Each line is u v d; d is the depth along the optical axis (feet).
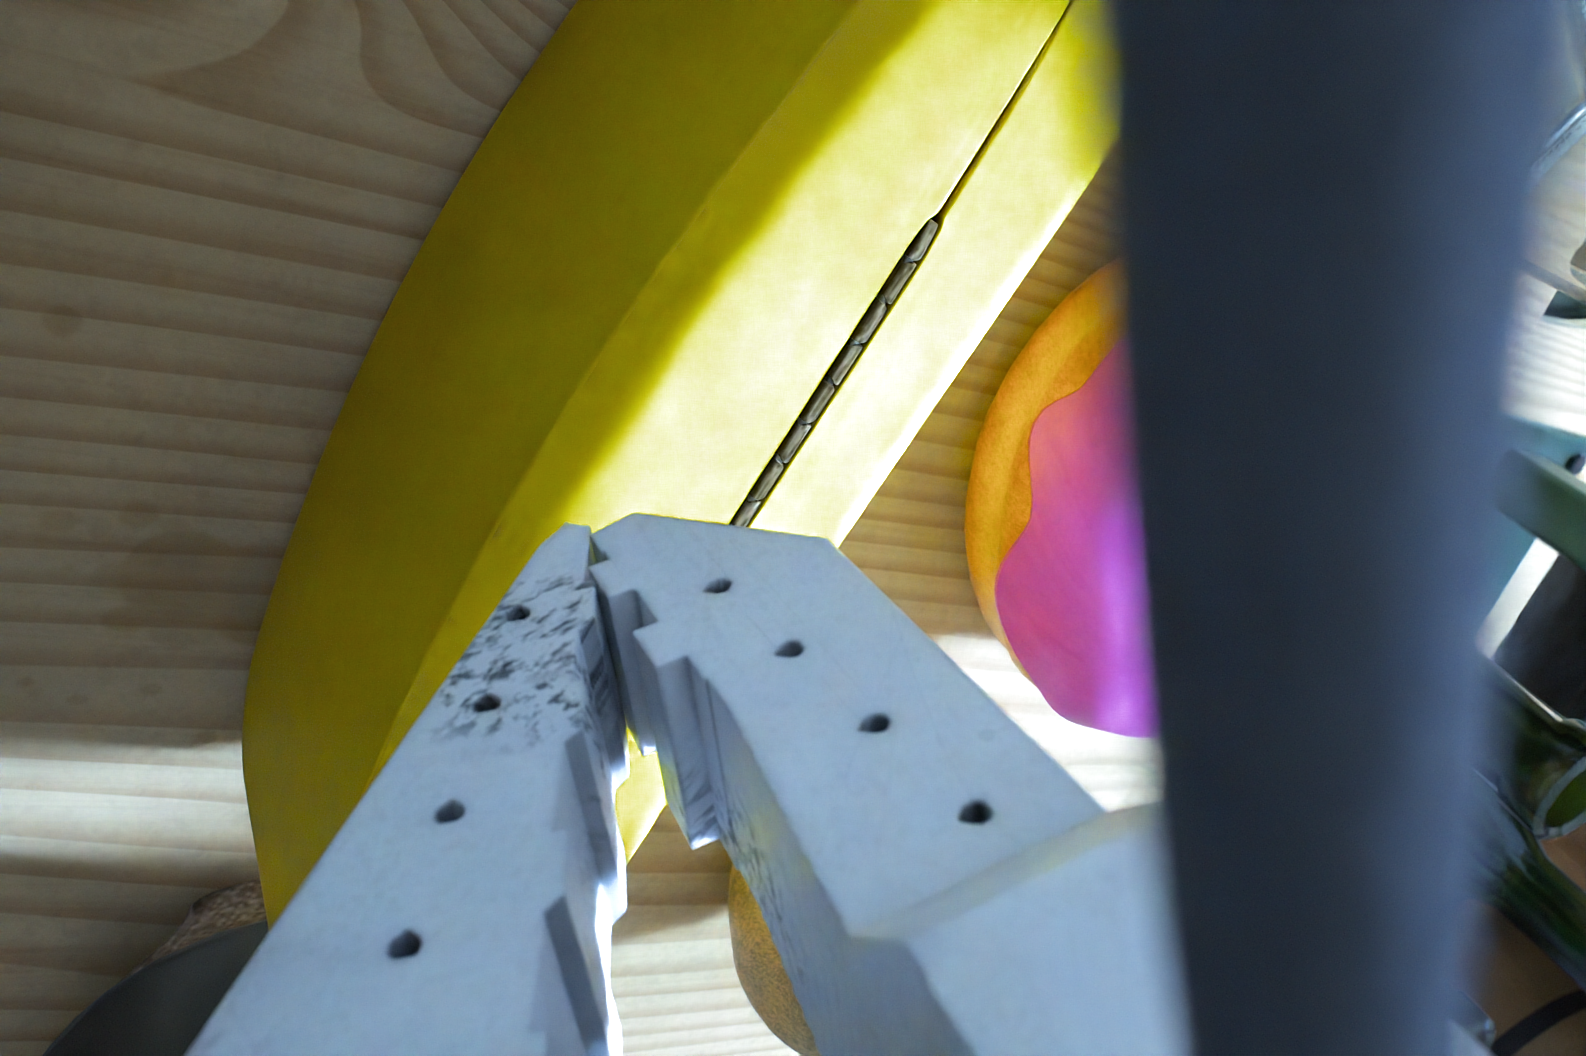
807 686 0.293
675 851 0.872
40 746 0.645
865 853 0.250
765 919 0.324
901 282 0.461
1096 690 0.776
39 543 0.595
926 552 0.832
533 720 0.295
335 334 0.606
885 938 0.209
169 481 0.607
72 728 0.647
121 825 0.686
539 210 0.502
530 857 0.261
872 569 0.820
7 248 0.530
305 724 0.554
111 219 0.542
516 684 0.306
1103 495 0.705
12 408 0.562
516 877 0.257
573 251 0.475
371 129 0.568
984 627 0.890
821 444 0.484
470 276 0.527
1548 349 2.563
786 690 0.293
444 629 0.469
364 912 0.252
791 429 0.475
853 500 0.505
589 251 0.467
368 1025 0.230
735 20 0.461
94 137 0.524
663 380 0.443
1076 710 0.801
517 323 0.486
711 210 0.430
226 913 0.711
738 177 0.428
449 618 0.468
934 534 0.827
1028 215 0.472
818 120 0.423
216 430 0.605
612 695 0.342
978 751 0.270
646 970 0.919
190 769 0.687
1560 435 2.650
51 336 0.554
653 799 0.540
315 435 0.626
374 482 0.542
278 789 0.575
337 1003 0.235
